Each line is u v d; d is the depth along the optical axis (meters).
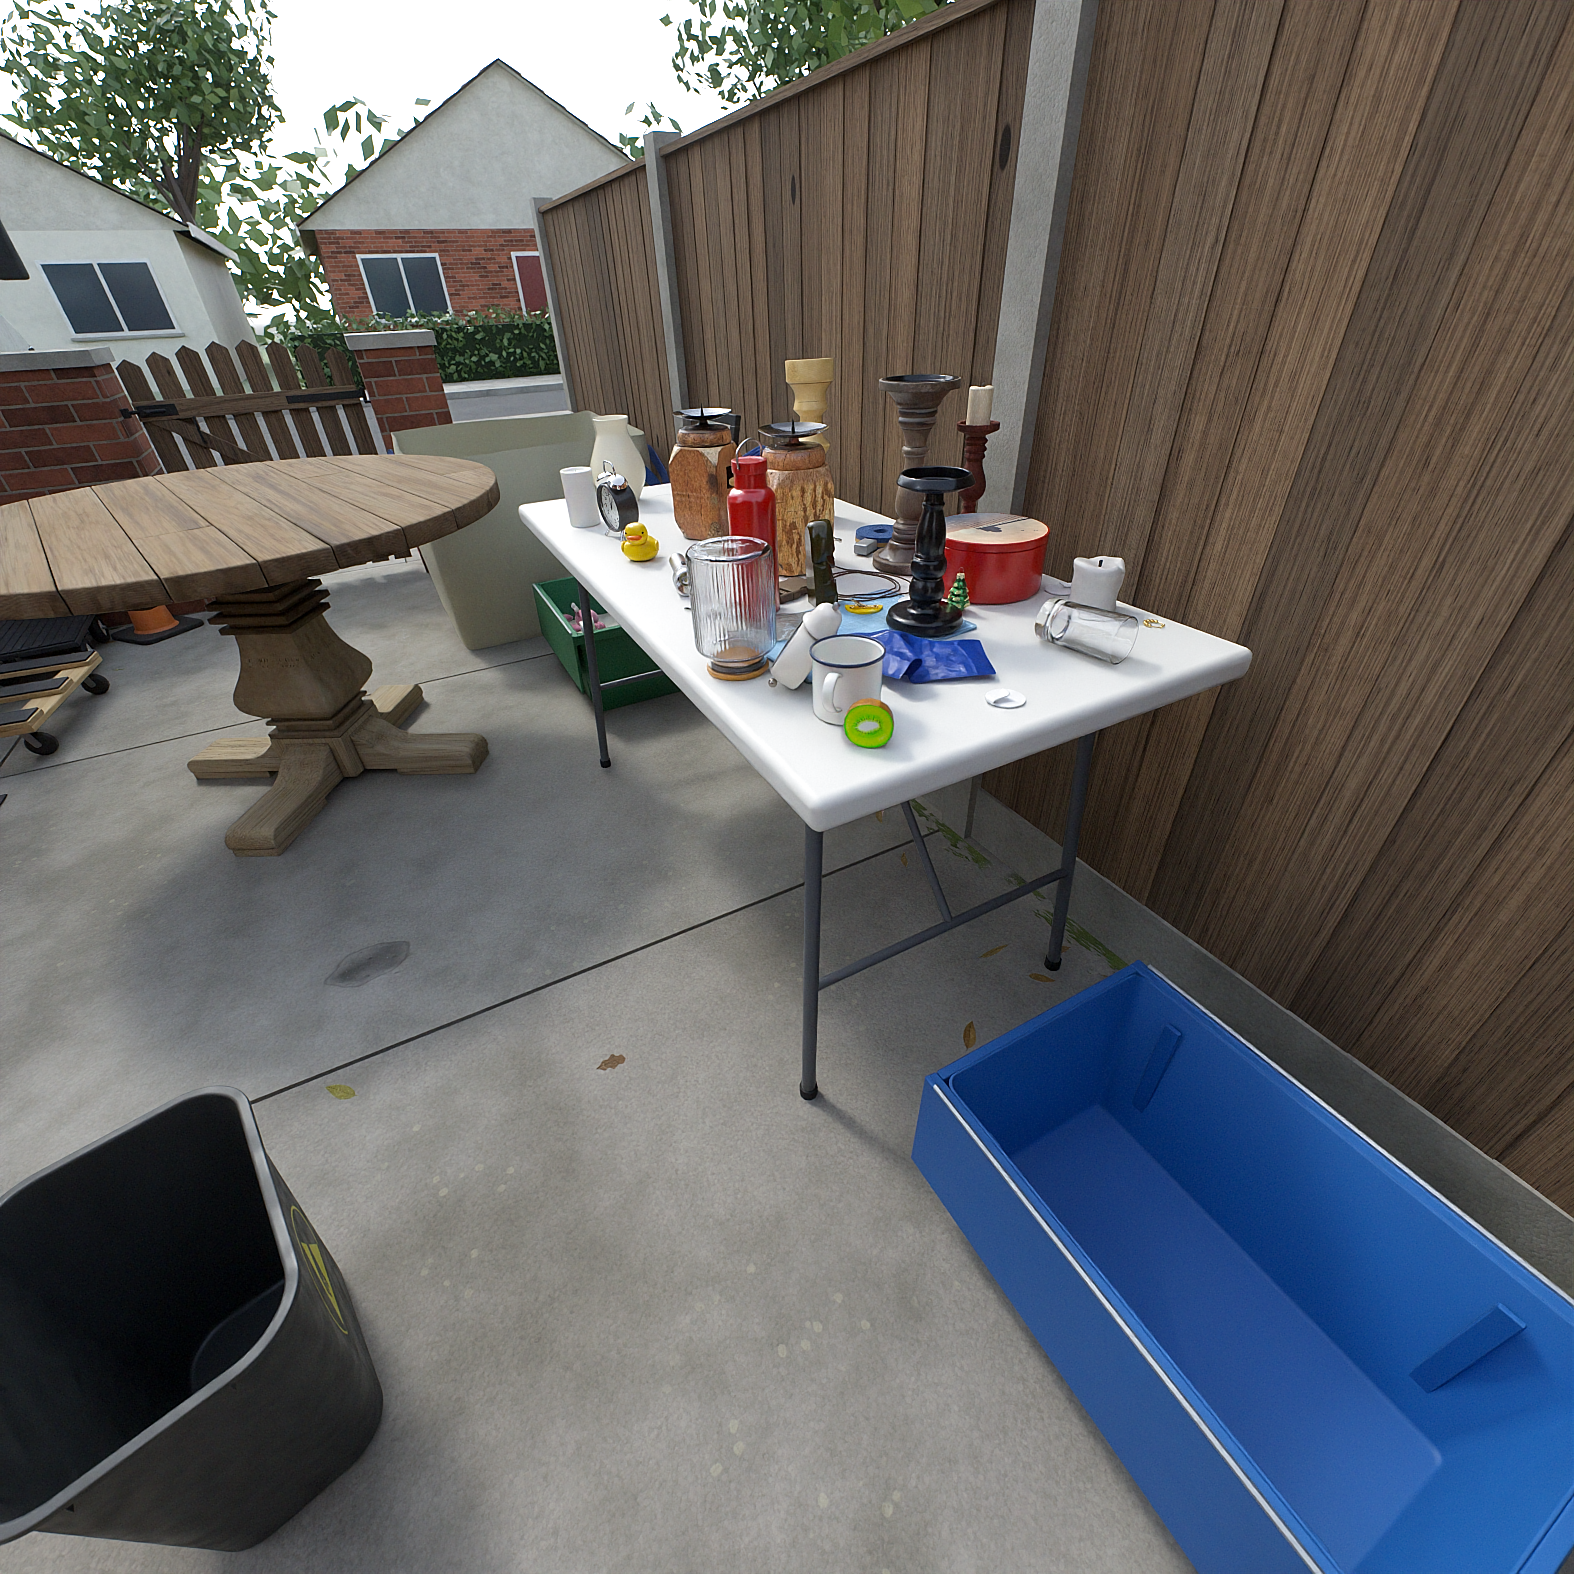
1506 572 0.789
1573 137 0.662
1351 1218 0.871
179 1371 0.936
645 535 1.346
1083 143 1.062
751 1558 0.796
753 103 1.709
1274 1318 0.957
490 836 1.897
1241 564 1.039
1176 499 1.096
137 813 2.045
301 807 1.935
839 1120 1.213
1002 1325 0.966
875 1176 1.134
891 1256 1.040
